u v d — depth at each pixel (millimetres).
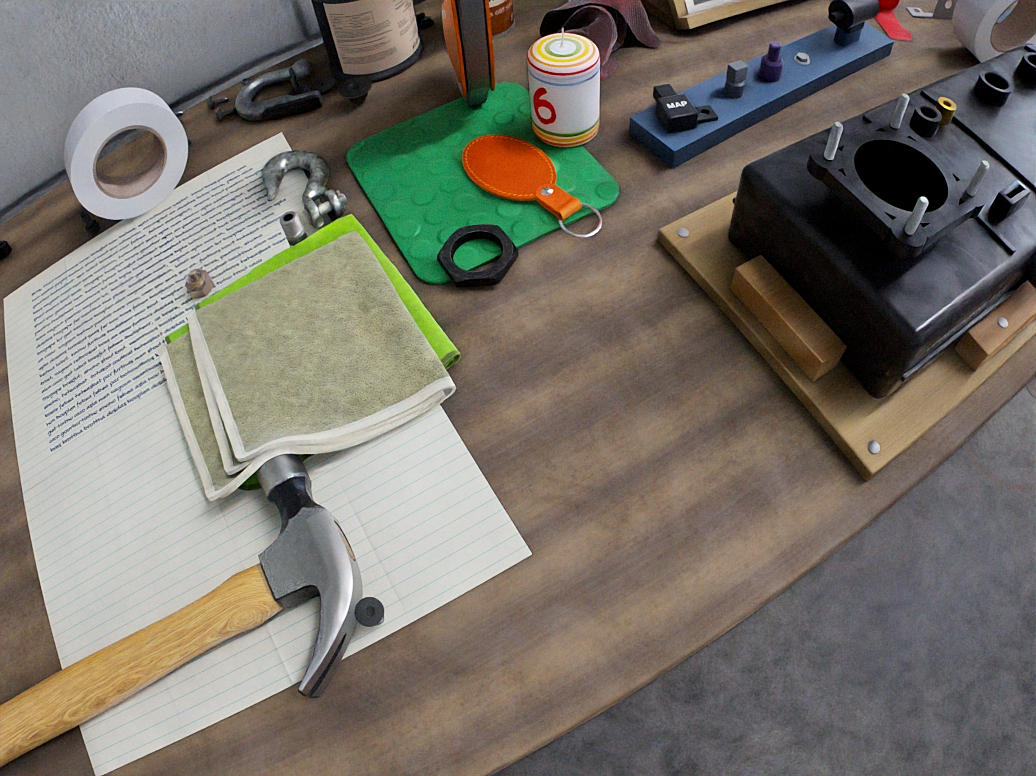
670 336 435
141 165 536
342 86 561
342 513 394
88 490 412
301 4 608
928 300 338
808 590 1190
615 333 439
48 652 358
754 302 415
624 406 414
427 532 385
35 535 398
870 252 356
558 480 395
